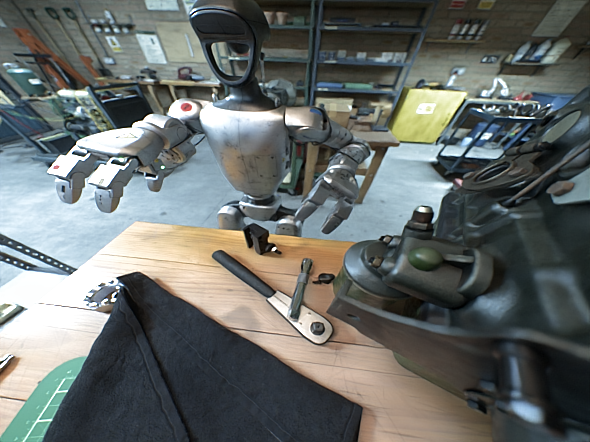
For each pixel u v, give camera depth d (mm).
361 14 2462
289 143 525
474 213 249
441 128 3053
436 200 1962
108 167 253
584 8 2232
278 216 735
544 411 70
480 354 107
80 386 215
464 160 2453
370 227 1616
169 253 383
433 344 126
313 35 2656
